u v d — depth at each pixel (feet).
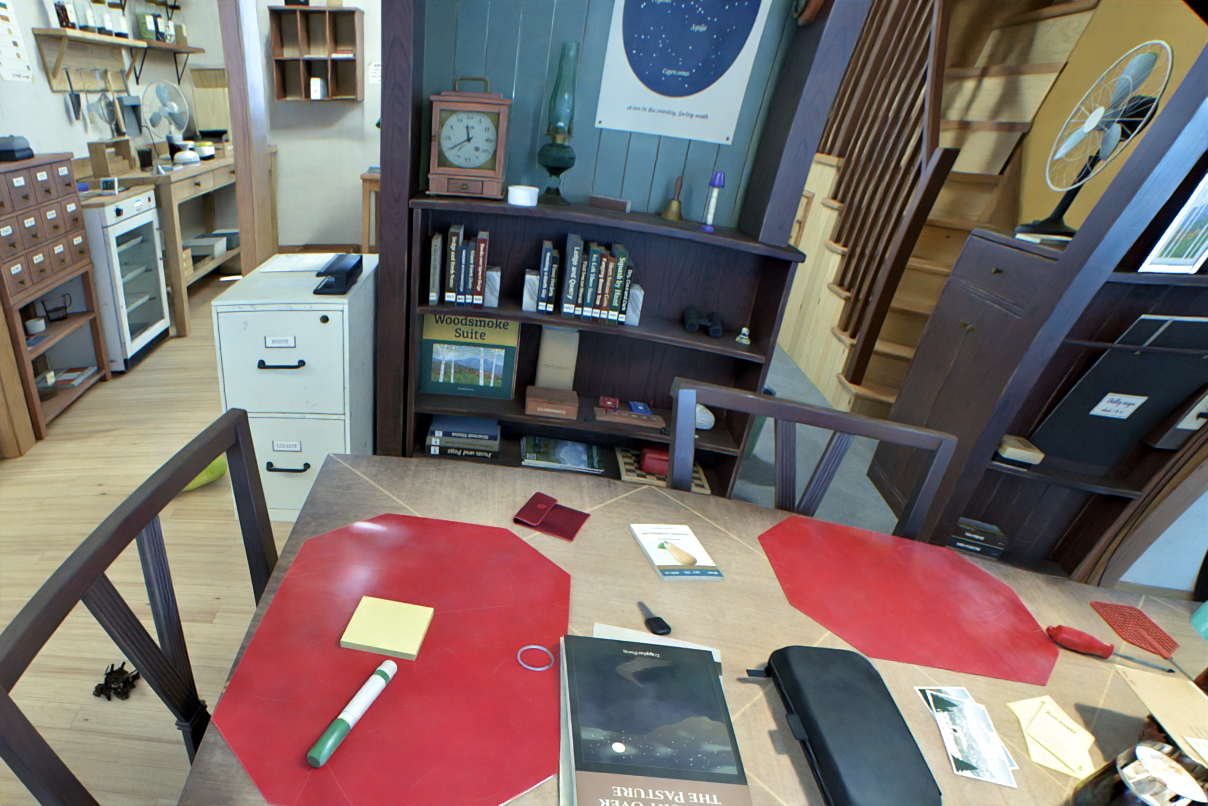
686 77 5.246
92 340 9.926
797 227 11.770
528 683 2.333
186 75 12.383
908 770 2.011
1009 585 3.035
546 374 7.469
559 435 8.309
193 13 11.728
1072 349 5.870
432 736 2.175
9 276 7.207
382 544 2.805
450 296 6.541
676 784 2.033
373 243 15.274
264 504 2.852
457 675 2.344
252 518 2.814
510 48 5.245
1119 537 6.871
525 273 6.456
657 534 2.926
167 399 9.646
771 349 6.315
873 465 9.015
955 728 2.311
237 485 2.729
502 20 5.106
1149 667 2.686
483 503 3.052
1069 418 6.206
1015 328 5.802
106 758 5.304
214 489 7.836
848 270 10.461
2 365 7.660
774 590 2.771
